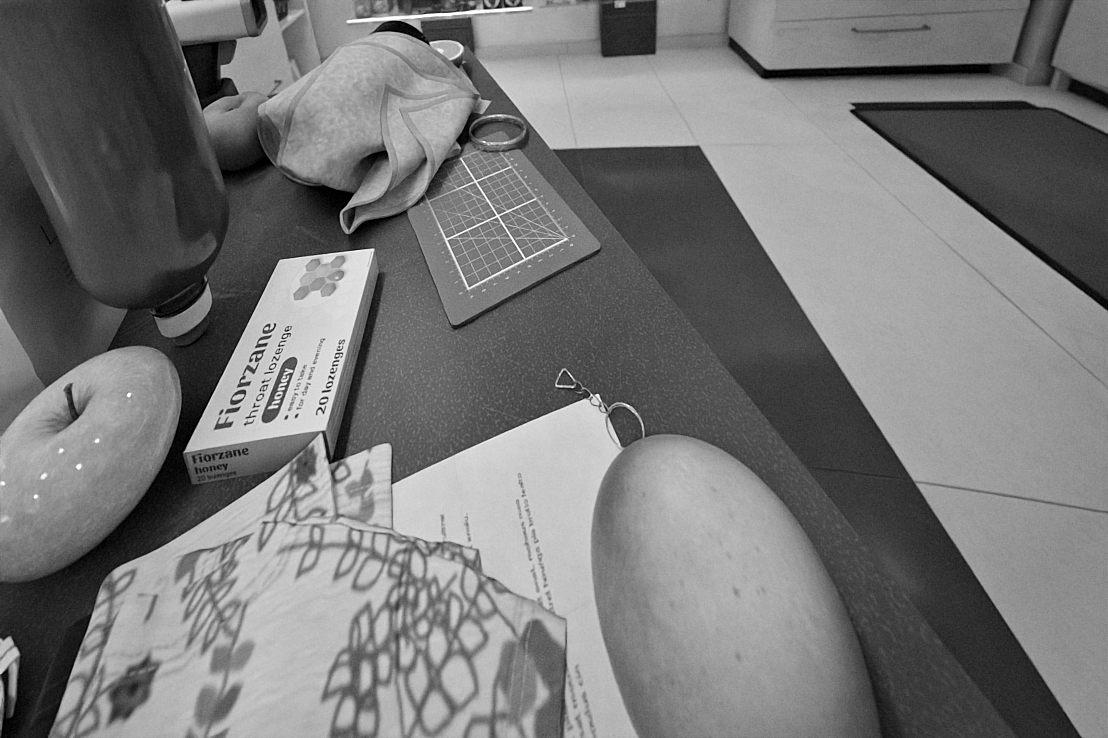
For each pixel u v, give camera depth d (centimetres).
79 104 27.2
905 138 200.4
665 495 22.2
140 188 29.6
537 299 36.5
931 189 177.3
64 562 26.0
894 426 117.7
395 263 40.6
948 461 112.9
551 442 29.0
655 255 157.1
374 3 269.2
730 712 18.5
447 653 22.8
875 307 140.6
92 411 27.0
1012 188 176.2
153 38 29.3
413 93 56.9
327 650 22.8
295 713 21.6
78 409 28.1
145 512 29.1
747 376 126.1
